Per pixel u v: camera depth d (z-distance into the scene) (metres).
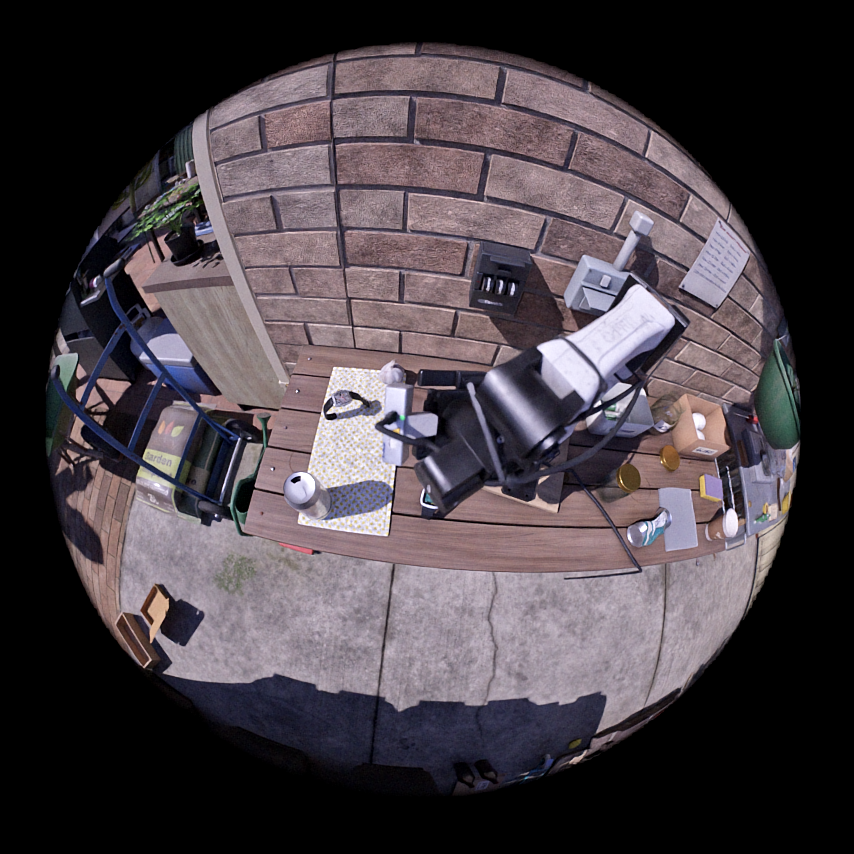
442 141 0.336
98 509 1.120
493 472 0.287
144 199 3.496
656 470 0.678
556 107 0.243
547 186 0.372
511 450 0.275
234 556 1.179
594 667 1.018
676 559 0.562
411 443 0.299
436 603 1.176
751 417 0.690
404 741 0.837
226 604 1.066
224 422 1.419
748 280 0.351
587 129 0.264
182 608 1.006
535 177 0.363
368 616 1.128
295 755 0.642
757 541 1.273
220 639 0.976
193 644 0.926
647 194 0.324
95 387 1.510
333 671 0.992
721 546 0.570
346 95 0.261
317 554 1.235
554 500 0.615
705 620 1.053
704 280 0.417
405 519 0.592
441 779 0.690
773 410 0.315
